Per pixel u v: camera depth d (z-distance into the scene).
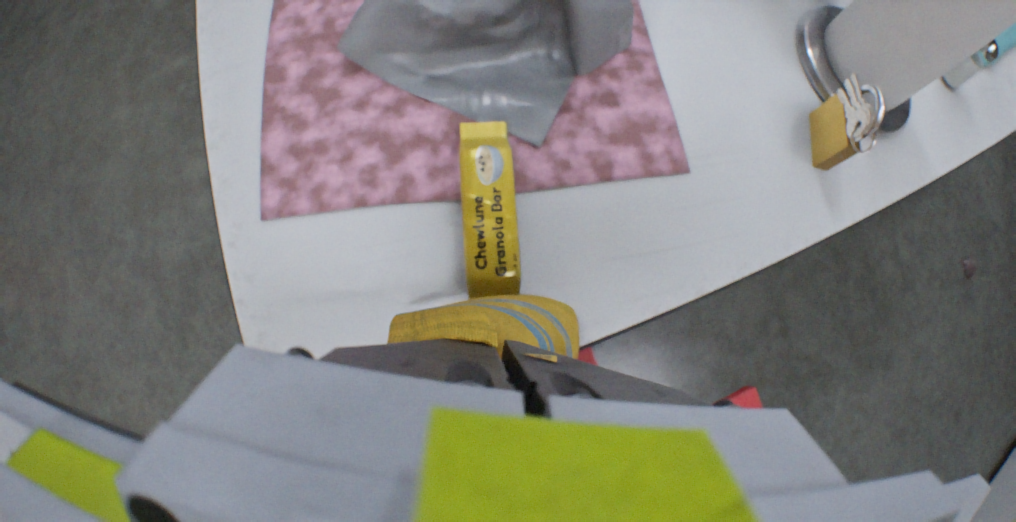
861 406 1.042
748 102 0.350
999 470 1.018
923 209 1.211
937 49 0.256
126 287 0.960
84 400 0.879
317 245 0.295
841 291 1.114
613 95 0.337
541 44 0.331
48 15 1.122
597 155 0.324
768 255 0.320
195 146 1.058
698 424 0.064
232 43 0.326
